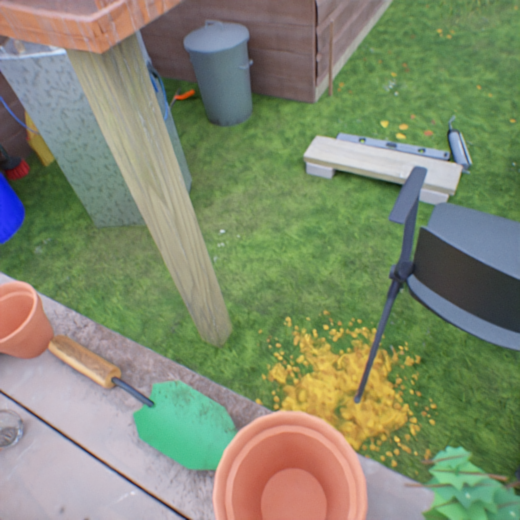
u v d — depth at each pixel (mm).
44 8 563
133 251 1814
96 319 1597
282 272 1655
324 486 369
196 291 1166
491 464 1138
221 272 1687
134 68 698
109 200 1796
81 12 542
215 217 1903
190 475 425
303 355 1413
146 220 979
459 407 1248
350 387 1324
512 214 1733
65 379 510
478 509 166
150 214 946
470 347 1371
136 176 847
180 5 2365
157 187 855
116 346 533
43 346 531
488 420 1214
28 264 1827
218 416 445
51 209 2060
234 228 1844
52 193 2145
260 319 1523
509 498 167
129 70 689
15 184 2235
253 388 1355
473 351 1360
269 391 1343
